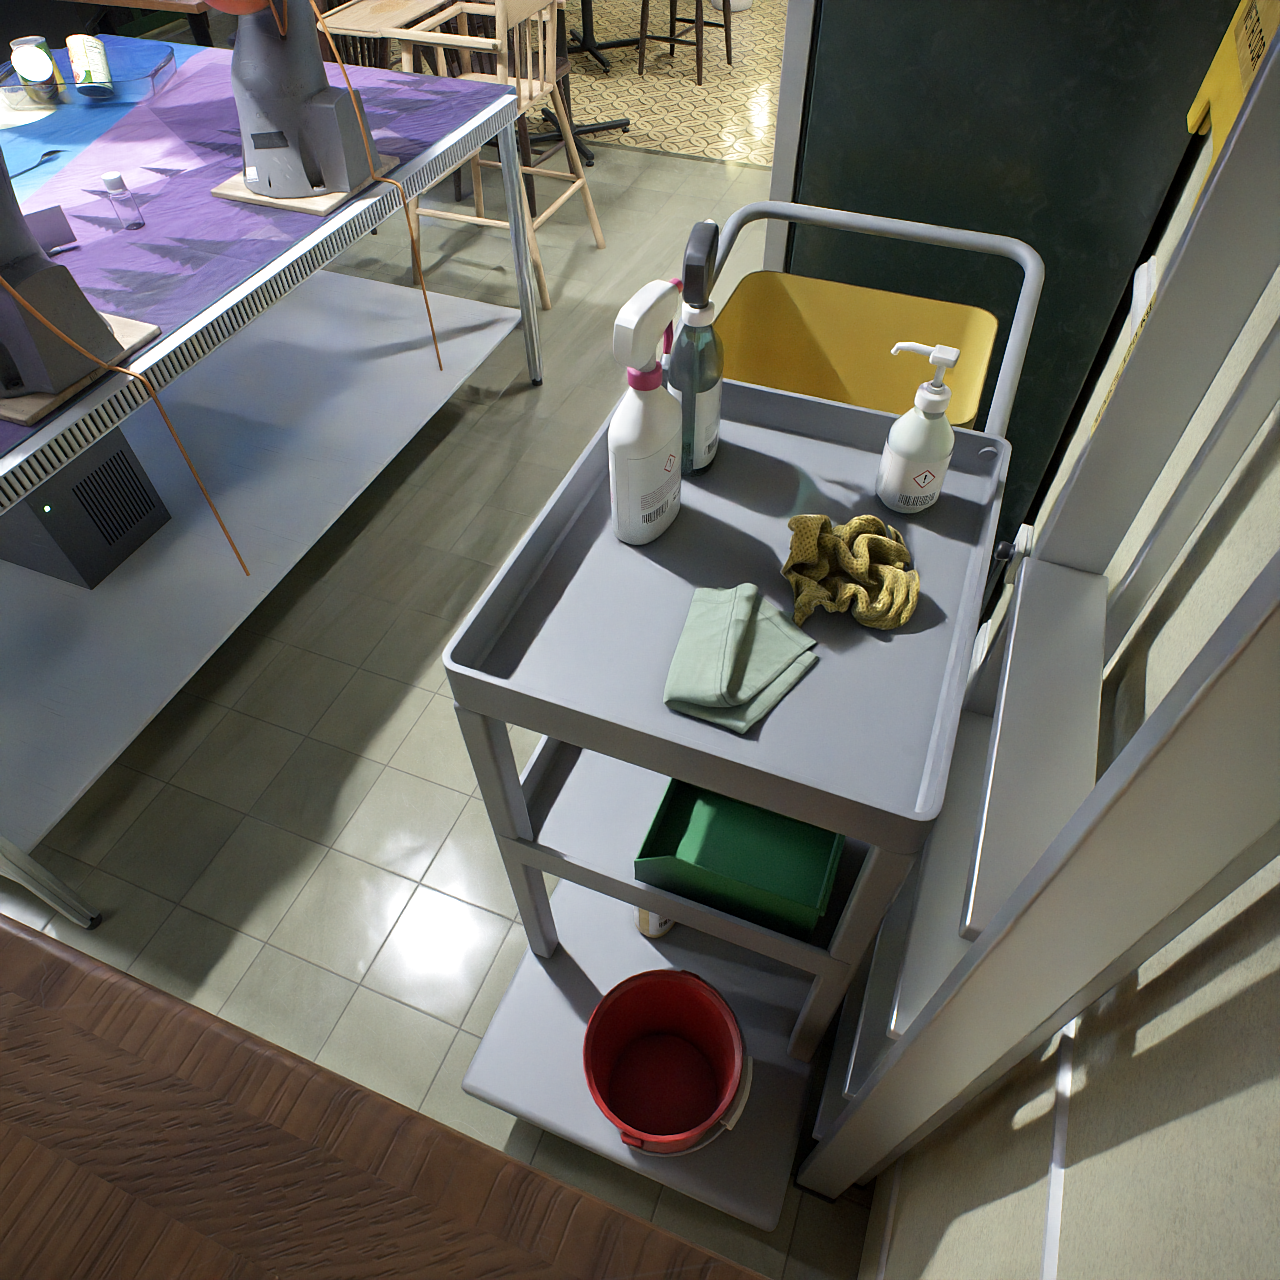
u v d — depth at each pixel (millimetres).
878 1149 963
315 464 2046
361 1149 138
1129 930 455
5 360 1197
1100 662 706
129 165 1766
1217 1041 462
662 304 784
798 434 1082
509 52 3319
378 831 1674
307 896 1590
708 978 1328
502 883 1602
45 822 1439
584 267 3127
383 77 2091
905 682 830
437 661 1947
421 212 2866
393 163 1732
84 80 1943
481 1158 137
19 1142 139
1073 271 1302
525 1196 133
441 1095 1372
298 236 1548
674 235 3282
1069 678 696
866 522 920
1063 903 460
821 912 923
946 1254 831
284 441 2105
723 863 1061
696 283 850
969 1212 799
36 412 1188
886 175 1302
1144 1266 467
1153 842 395
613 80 4407
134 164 1769
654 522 938
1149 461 679
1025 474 1581
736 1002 1304
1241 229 544
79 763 1513
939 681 830
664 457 885
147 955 1522
